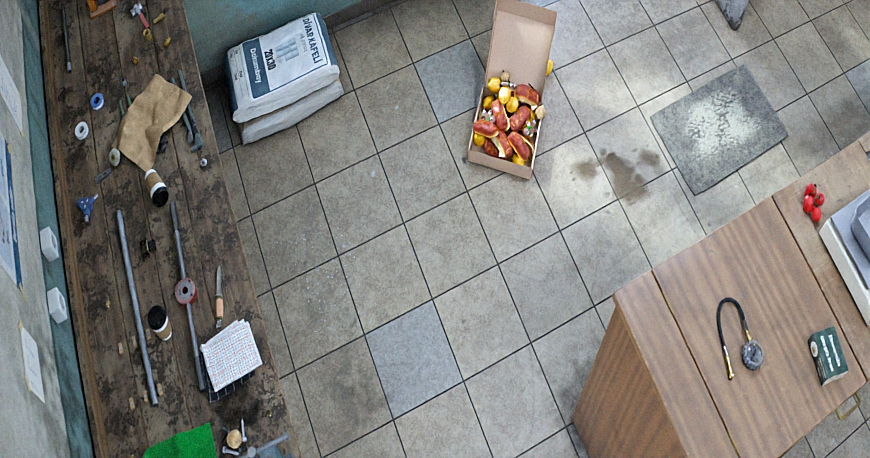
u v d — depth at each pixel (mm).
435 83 3821
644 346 2280
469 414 3131
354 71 3838
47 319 1994
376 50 3897
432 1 4047
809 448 3088
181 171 2564
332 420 3099
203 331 2326
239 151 3621
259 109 3491
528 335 3285
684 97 3835
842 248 2352
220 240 2460
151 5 2878
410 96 3783
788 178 3665
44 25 2723
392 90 3795
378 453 3050
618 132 3737
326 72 3539
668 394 2218
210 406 2227
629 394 2472
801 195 2524
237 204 3501
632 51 3956
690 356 2270
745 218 2477
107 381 2239
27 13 2588
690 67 3929
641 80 3878
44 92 2606
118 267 2404
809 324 2321
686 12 4088
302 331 3255
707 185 3620
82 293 2358
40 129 2432
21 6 2516
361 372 3190
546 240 3477
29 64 2468
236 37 3674
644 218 3541
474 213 3523
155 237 2455
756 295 2360
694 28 4046
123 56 2770
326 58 3543
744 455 2141
